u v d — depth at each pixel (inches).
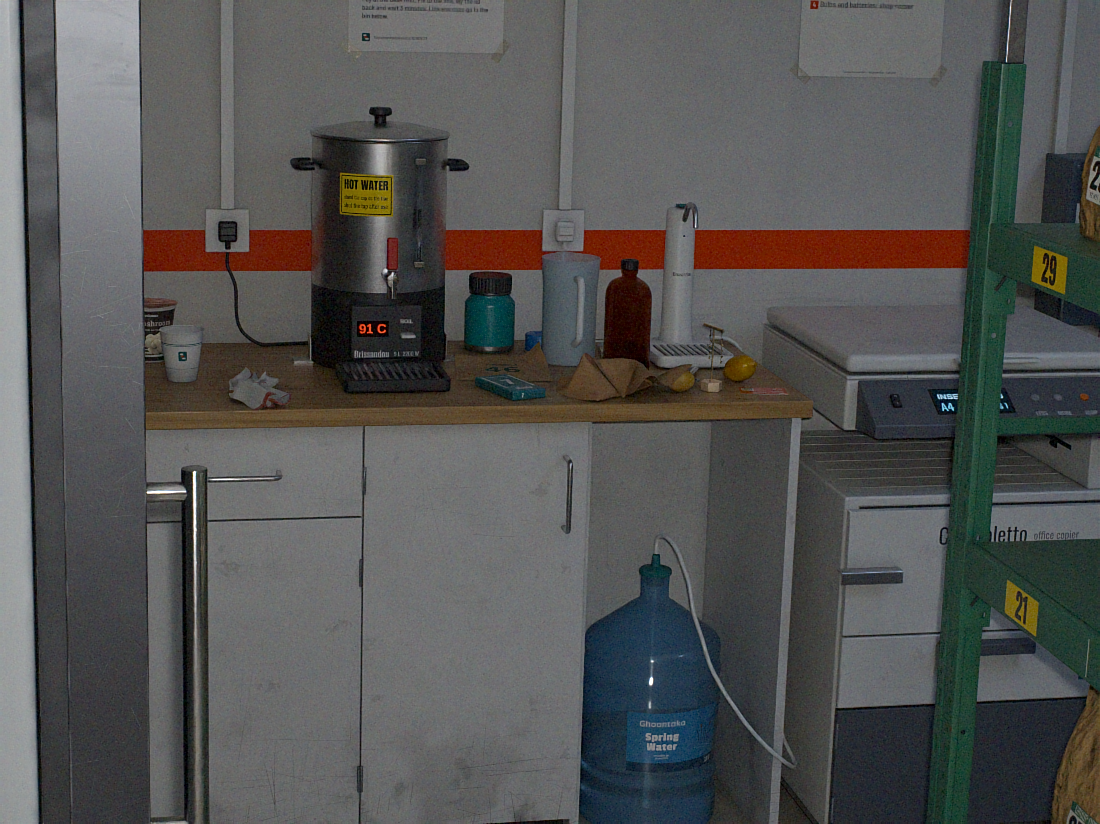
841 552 153.24
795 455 152.86
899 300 174.36
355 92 161.82
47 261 46.86
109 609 48.40
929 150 172.00
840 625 154.13
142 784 49.48
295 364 156.86
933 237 173.71
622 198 167.81
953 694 106.83
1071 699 158.73
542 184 166.28
